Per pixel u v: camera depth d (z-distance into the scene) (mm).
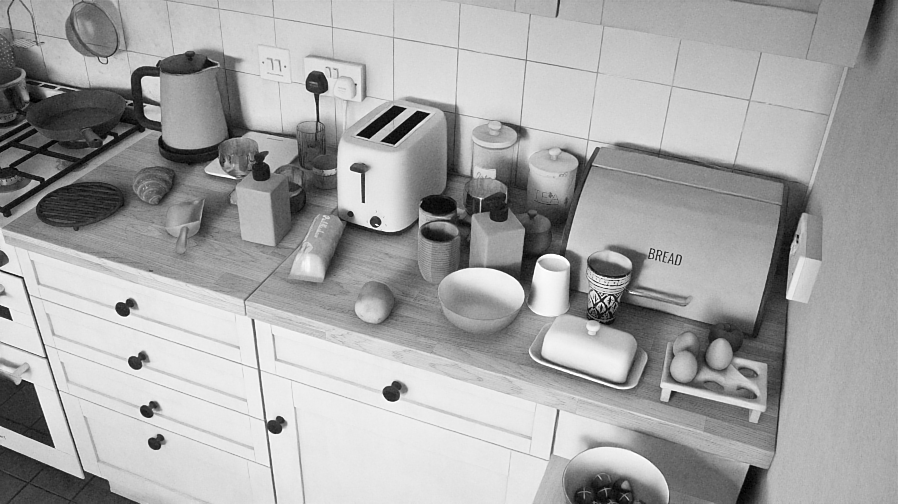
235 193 1794
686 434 1298
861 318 884
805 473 980
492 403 1461
